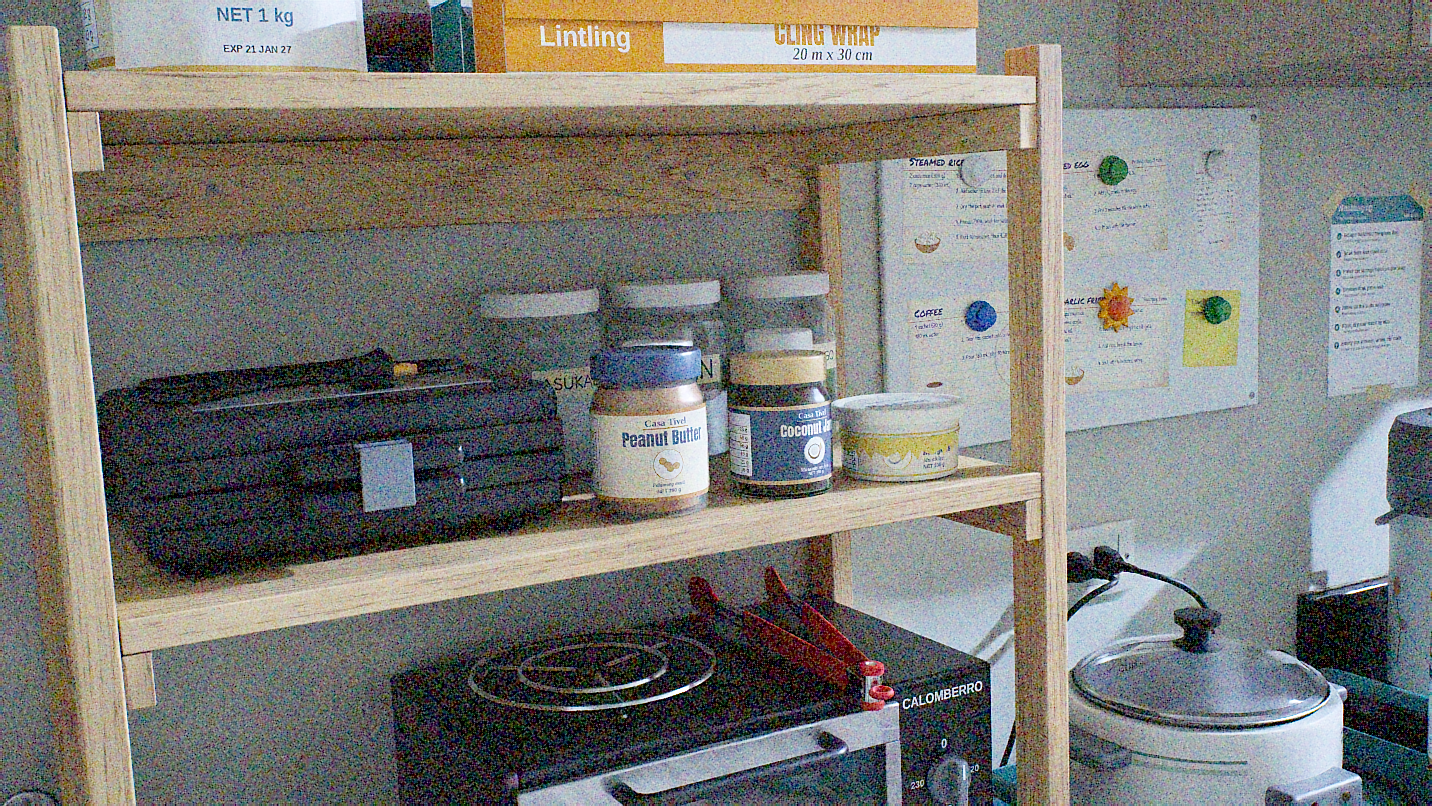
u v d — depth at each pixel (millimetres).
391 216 1027
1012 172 968
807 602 1173
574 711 909
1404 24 1101
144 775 1002
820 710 940
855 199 1236
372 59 914
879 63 891
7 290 901
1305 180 1499
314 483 755
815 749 929
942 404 973
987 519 1007
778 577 1151
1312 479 1548
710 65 838
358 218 1016
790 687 970
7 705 956
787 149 1176
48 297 671
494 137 1060
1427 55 1156
